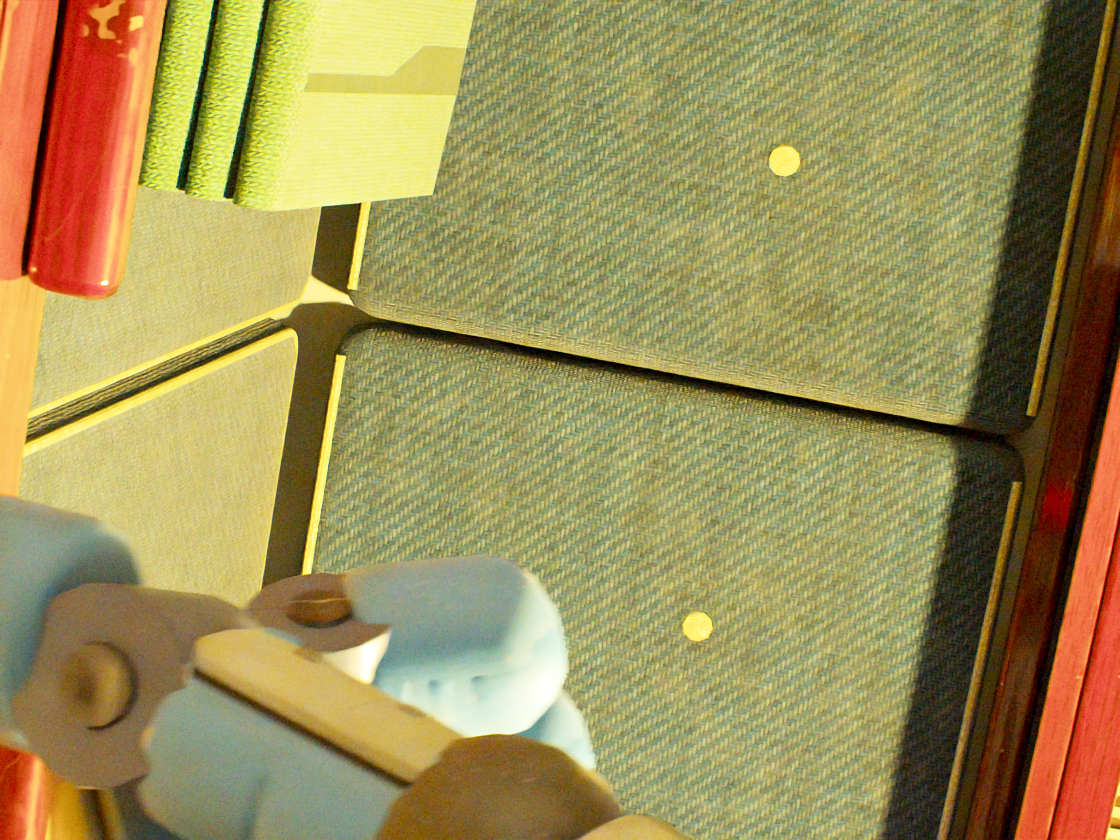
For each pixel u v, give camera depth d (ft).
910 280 6.481
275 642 0.704
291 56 5.009
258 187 5.036
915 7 6.376
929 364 6.509
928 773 6.672
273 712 0.681
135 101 2.316
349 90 5.297
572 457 6.622
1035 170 6.413
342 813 0.670
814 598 6.626
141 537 5.804
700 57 6.439
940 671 6.628
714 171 6.480
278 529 6.949
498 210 6.540
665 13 6.429
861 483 6.570
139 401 5.671
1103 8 6.347
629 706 6.710
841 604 6.623
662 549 6.639
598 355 6.604
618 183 6.504
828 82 6.422
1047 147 6.401
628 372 6.667
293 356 6.547
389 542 6.696
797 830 6.725
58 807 0.750
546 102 6.488
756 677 6.670
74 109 2.318
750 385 6.597
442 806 0.659
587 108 6.482
